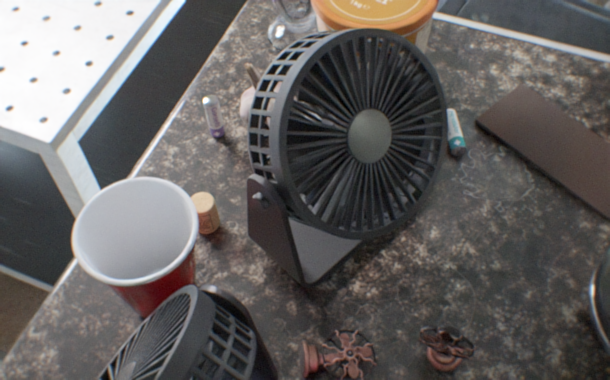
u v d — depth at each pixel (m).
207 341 0.464
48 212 1.537
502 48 0.803
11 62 0.991
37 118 0.933
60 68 0.981
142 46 1.061
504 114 0.742
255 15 0.851
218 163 0.735
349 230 0.578
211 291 0.503
